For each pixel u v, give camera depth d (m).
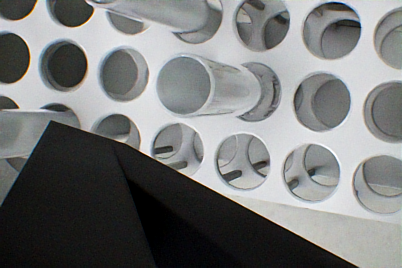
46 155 0.052
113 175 0.055
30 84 0.245
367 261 0.314
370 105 0.259
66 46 0.311
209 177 0.229
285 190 0.223
